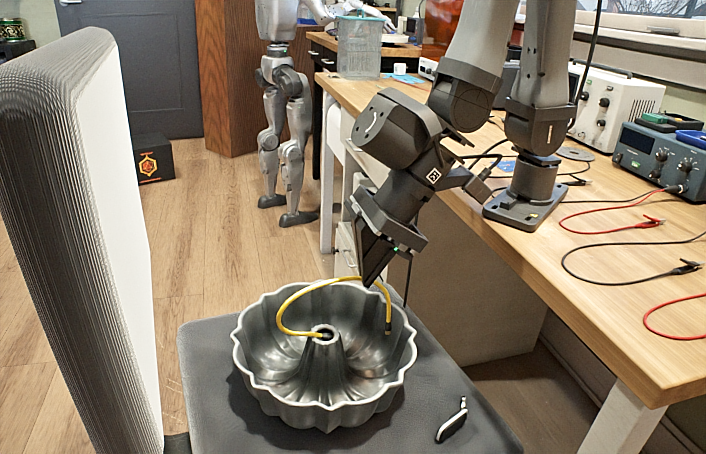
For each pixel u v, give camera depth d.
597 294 0.441
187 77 3.066
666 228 0.588
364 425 0.602
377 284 0.607
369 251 0.568
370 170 1.101
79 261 0.249
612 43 1.084
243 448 0.558
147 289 0.508
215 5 2.509
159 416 0.381
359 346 0.734
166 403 1.169
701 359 0.355
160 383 1.230
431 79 1.521
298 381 0.645
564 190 0.659
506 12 0.455
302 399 0.625
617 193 0.697
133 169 0.562
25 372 1.218
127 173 0.474
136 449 0.332
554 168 0.583
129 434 0.322
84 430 1.066
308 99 1.866
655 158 0.727
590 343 0.407
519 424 1.153
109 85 0.393
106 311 0.274
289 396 0.630
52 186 0.224
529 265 0.497
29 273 0.242
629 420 0.395
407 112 0.470
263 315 0.690
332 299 0.742
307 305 0.743
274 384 0.650
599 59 1.116
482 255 1.149
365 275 0.590
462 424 0.598
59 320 0.259
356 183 1.367
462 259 1.137
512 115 0.577
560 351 1.375
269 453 0.554
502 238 0.548
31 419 1.079
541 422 1.158
